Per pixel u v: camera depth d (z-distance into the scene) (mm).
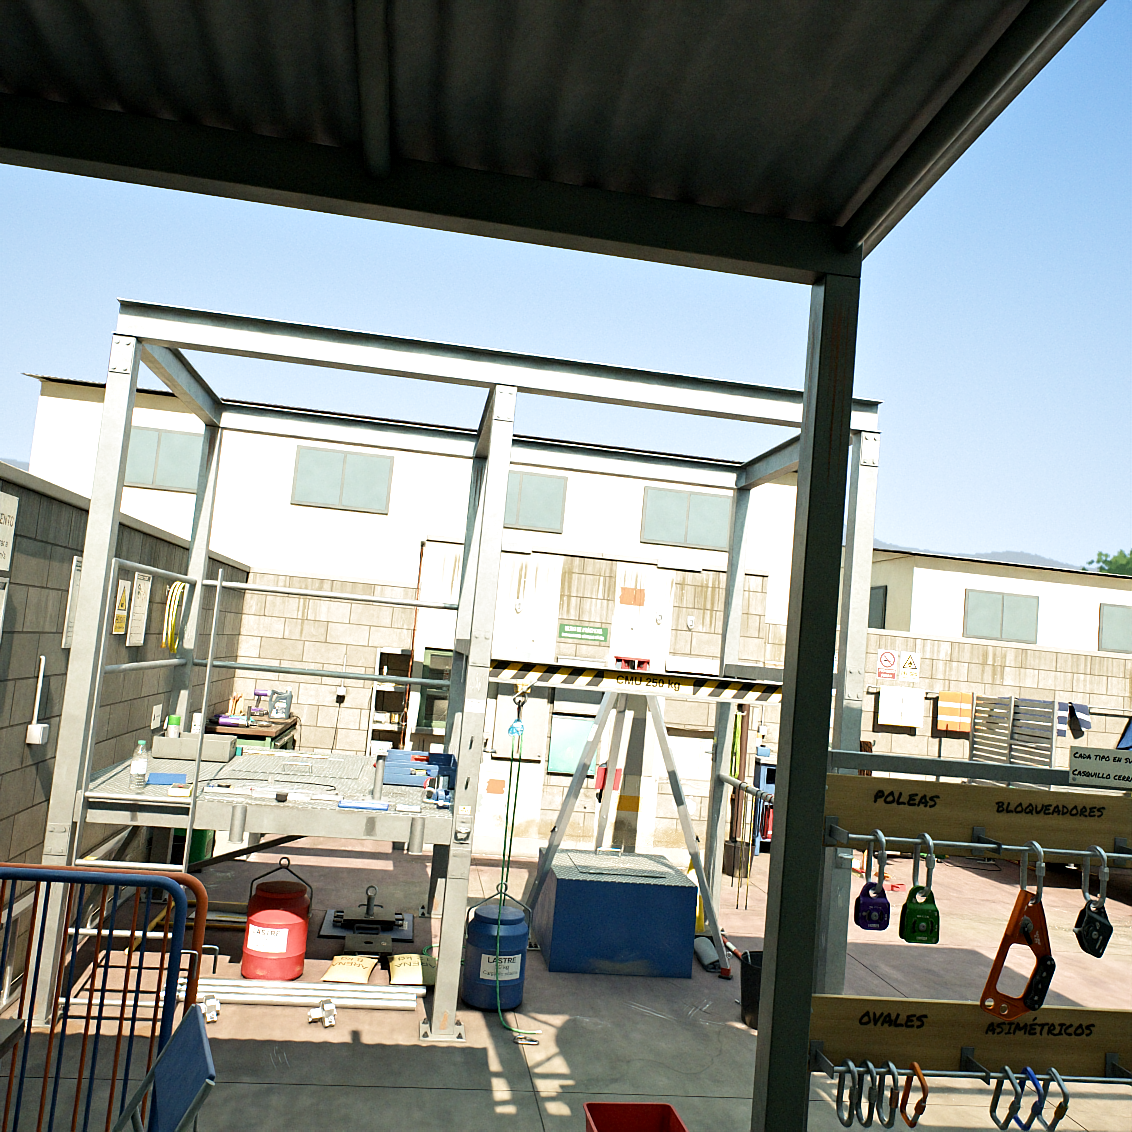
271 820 4320
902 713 10134
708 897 5608
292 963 4844
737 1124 3786
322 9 1220
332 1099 3684
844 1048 1754
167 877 2740
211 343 4463
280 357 4492
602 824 6302
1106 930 1768
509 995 4715
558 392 4649
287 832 4326
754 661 8610
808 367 1600
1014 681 10454
